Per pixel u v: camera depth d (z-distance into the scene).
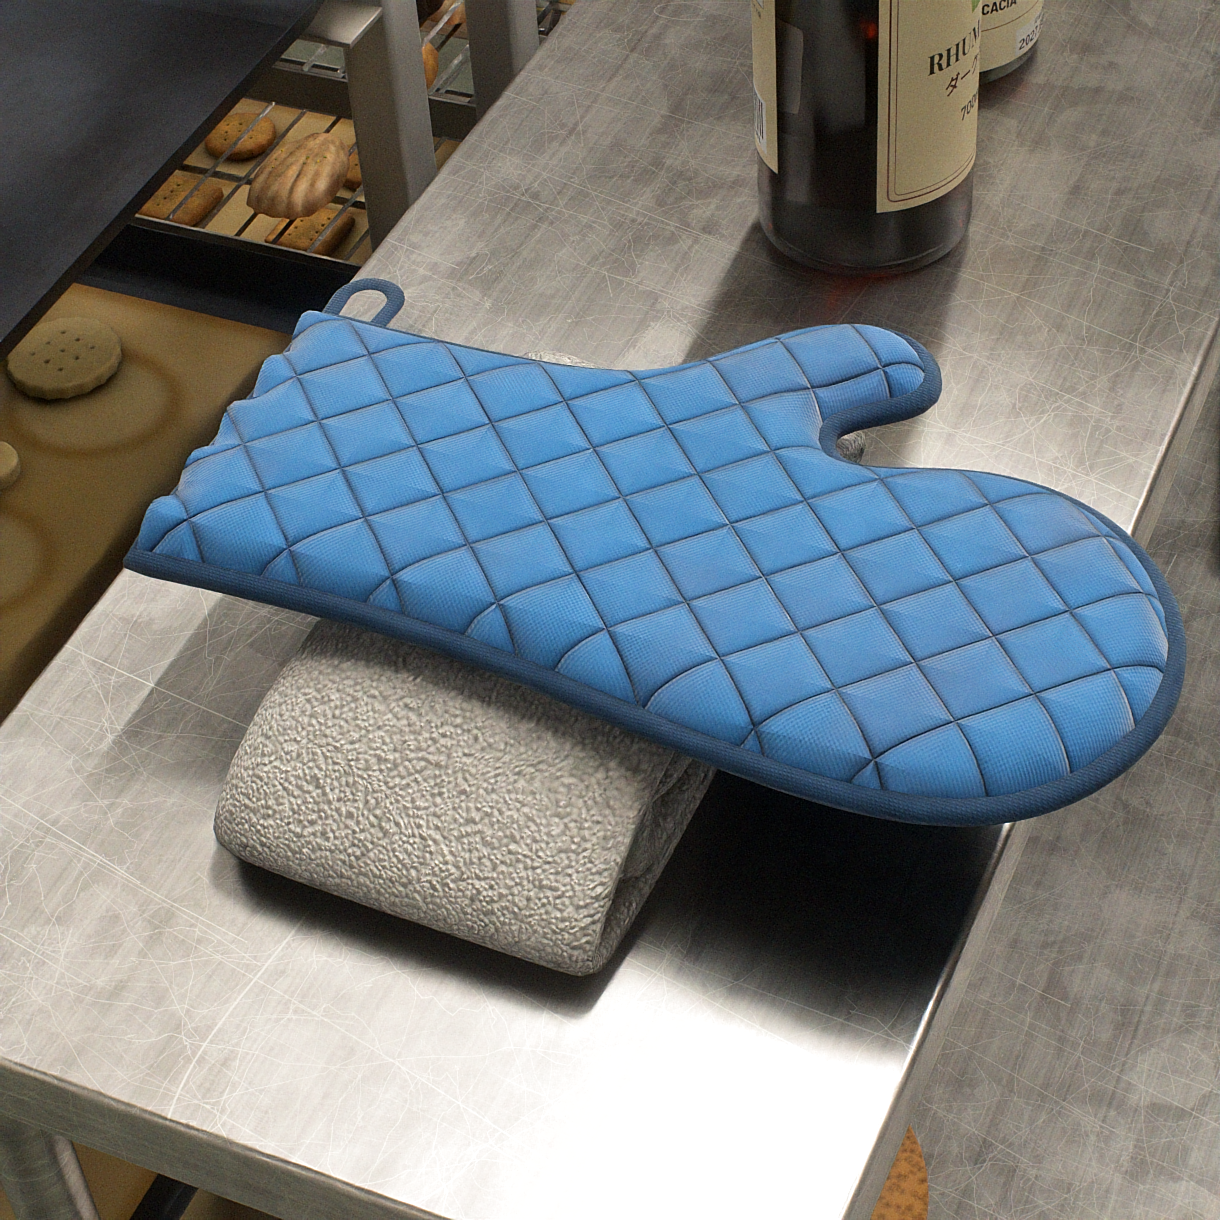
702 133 0.990
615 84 1.017
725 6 1.054
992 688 0.682
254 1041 0.698
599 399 0.774
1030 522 0.726
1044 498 0.734
